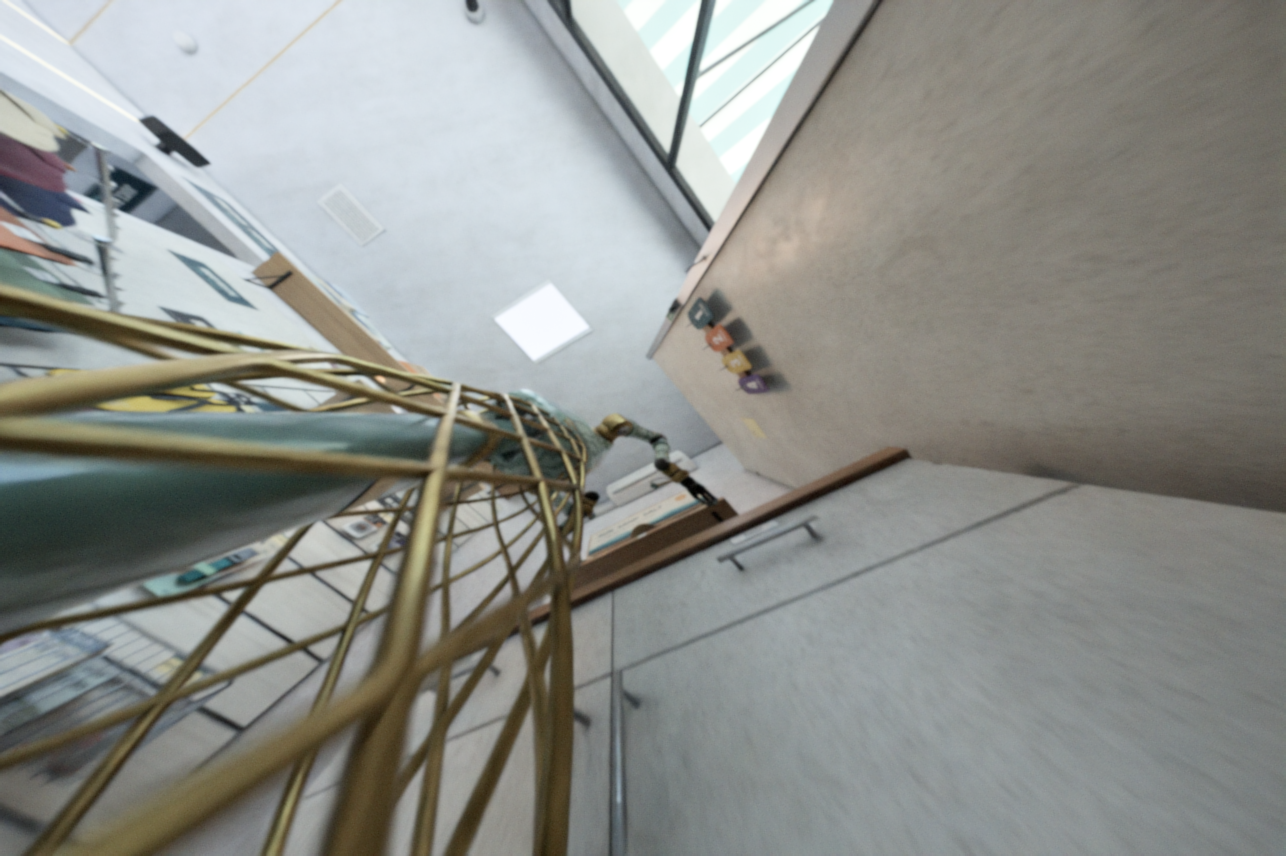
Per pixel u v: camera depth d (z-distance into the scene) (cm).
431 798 12.4
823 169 31.8
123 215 115.5
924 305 33.7
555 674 9.7
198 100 181.3
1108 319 23.8
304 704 61.5
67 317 7.3
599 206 197.7
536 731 10.8
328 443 16.9
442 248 204.5
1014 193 22.9
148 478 10.1
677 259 206.9
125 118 164.4
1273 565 17.7
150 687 48.8
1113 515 24.2
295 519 17.5
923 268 31.2
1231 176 16.6
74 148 159.4
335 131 185.9
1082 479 33.9
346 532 92.8
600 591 51.7
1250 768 12.9
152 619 53.6
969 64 20.5
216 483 11.8
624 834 18.8
